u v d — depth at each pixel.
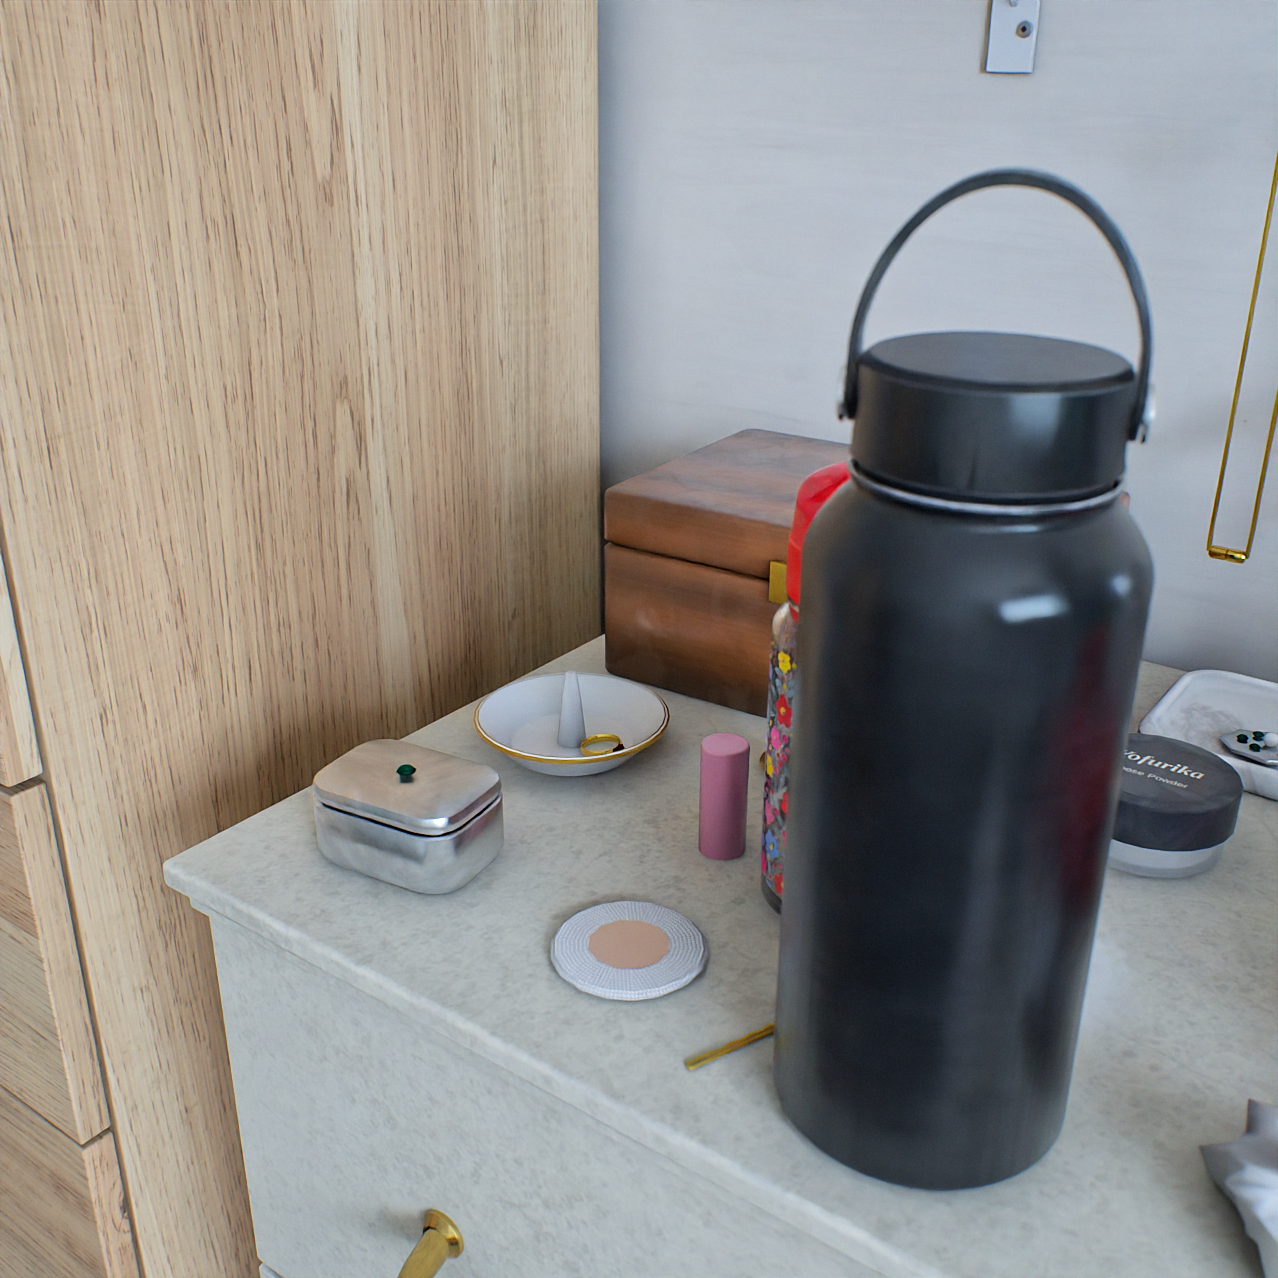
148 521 0.642
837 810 0.361
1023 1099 0.383
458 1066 0.493
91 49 0.565
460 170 0.749
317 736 0.766
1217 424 0.692
